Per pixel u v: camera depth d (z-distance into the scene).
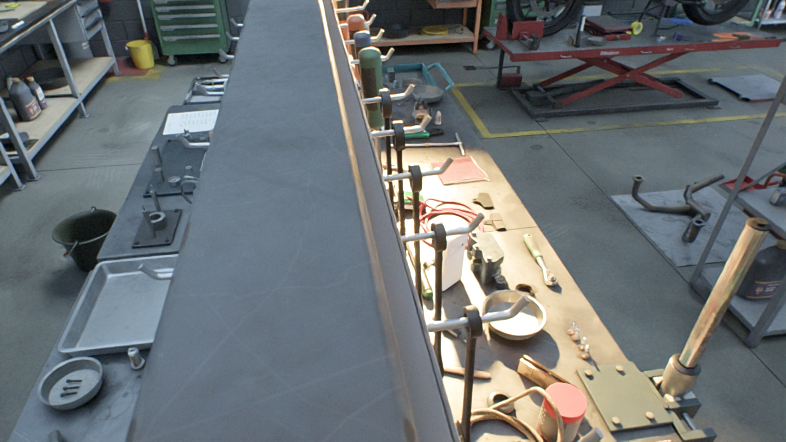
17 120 3.901
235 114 0.162
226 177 0.130
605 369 1.109
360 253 0.105
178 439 0.071
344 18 1.240
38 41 4.542
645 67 4.315
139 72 5.322
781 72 5.244
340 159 0.137
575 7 4.112
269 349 0.084
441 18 6.059
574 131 4.144
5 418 2.040
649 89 4.873
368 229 0.113
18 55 4.749
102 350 1.144
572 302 1.290
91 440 0.989
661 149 3.885
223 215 0.116
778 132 4.113
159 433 0.072
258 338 0.086
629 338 2.365
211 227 0.112
